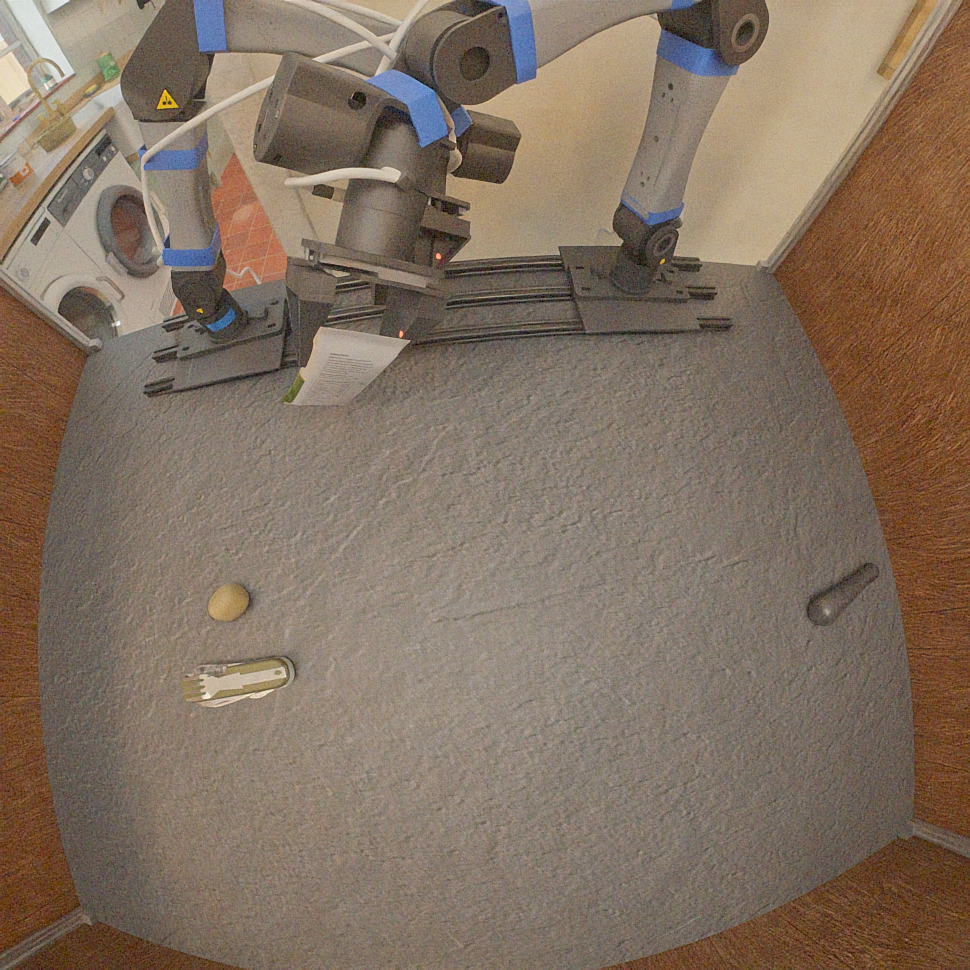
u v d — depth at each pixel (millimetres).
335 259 238
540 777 377
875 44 239
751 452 497
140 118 202
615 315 532
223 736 381
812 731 378
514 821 360
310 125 169
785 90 358
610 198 586
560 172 533
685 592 440
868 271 410
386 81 188
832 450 499
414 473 485
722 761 375
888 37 220
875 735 367
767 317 576
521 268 582
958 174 221
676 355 544
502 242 668
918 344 359
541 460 491
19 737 310
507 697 406
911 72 203
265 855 334
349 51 191
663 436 502
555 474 485
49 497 468
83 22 807
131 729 373
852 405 498
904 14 176
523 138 471
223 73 289
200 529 460
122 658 402
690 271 602
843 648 410
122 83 164
